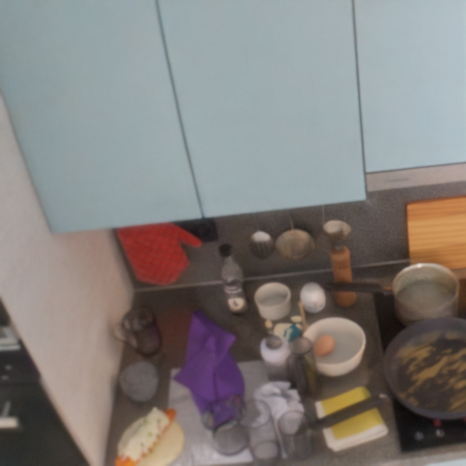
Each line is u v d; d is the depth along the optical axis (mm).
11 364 1057
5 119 1081
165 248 1654
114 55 1082
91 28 1046
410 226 1774
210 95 1160
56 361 1181
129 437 1377
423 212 1766
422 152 1308
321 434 1414
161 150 1199
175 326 1663
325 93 1202
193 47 1105
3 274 1016
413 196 1762
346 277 1687
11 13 997
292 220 1733
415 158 1313
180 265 1700
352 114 1235
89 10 1029
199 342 1611
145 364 1493
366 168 1305
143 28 1067
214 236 1705
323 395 1501
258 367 1562
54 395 1145
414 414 1461
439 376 1542
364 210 1758
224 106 1177
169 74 1124
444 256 1824
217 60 1127
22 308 1071
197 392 1481
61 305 1252
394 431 1423
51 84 1083
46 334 1156
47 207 1214
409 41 1177
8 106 1085
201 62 1123
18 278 1072
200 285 1789
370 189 1333
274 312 1673
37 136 1130
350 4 1119
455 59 1212
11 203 1080
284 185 1291
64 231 1251
